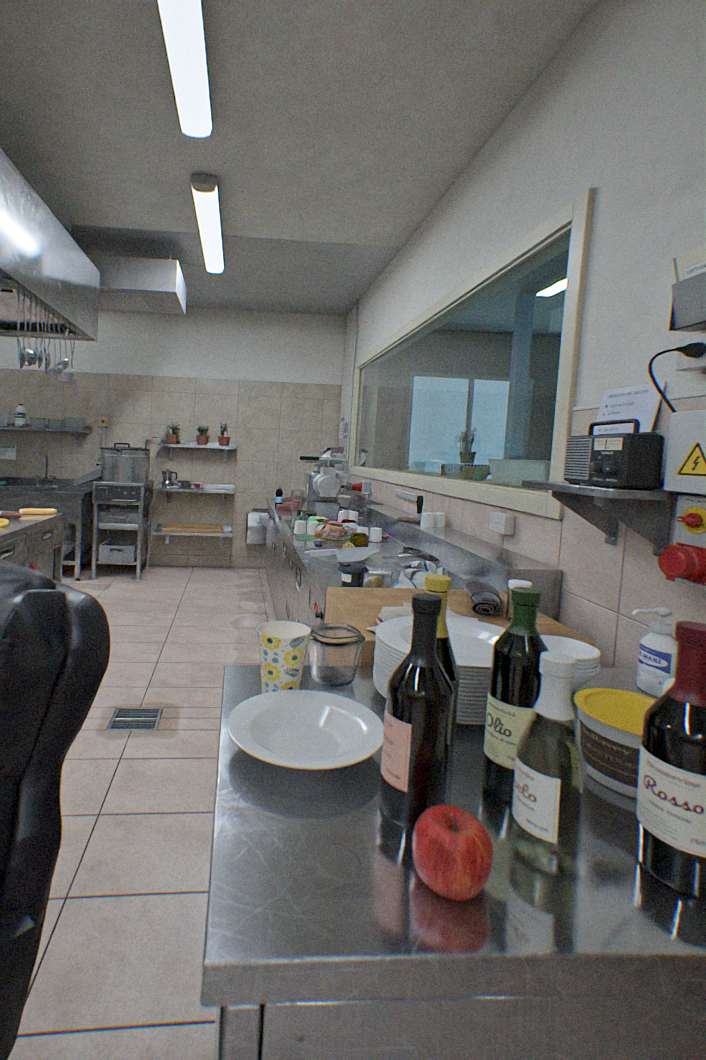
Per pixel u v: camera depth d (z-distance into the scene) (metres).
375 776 0.716
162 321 5.252
